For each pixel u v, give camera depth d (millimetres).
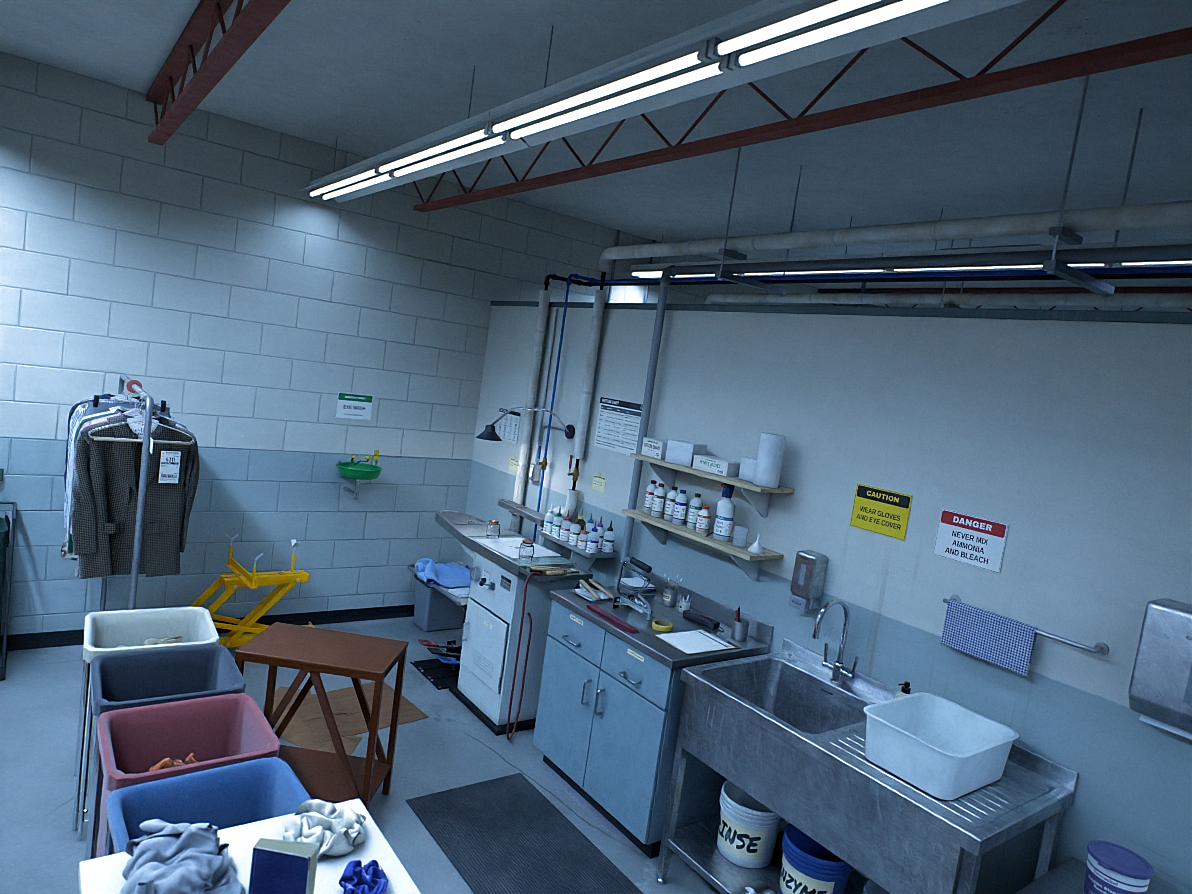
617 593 3722
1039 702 2546
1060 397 2550
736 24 1836
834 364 3271
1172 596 2272
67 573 4401
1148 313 2354
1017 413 2657
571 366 4848
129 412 3622
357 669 3034
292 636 3266
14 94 3939
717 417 3803
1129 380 2393
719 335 3825
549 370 5049
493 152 3247
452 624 5585
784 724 2630
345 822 1720
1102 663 2406
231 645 4667
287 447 5020
